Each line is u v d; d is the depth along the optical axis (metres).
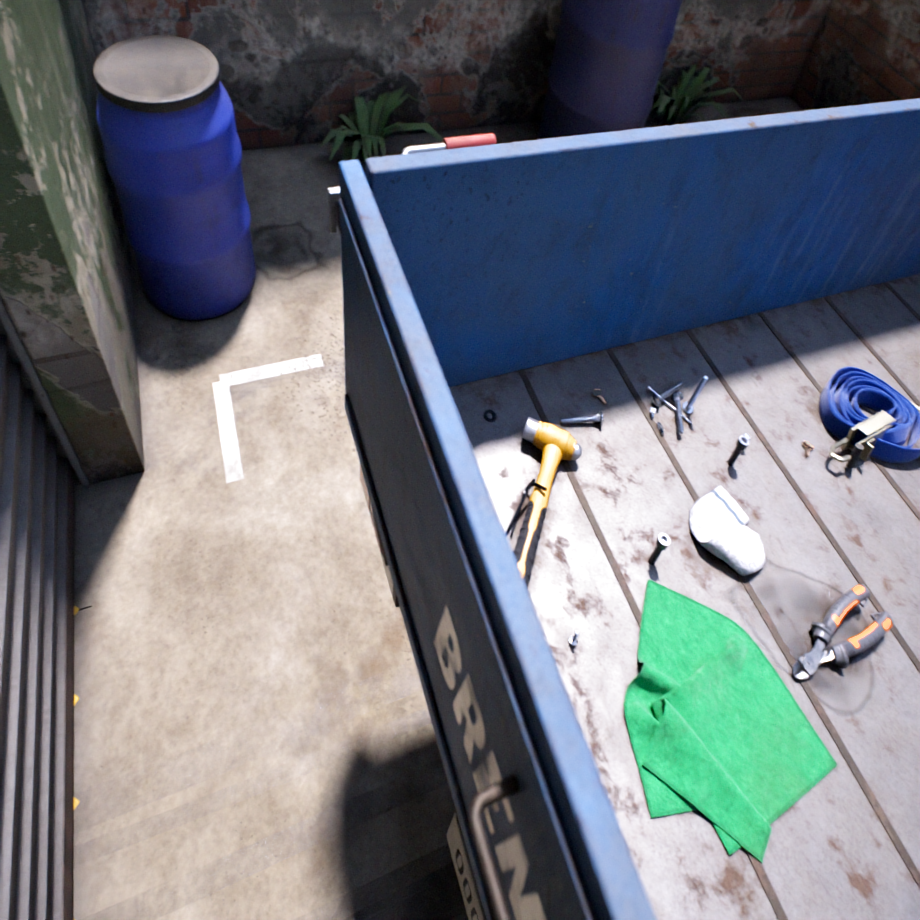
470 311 0.993
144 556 1.666
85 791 1.359
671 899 0.715
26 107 1.226
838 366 1.263
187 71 1.793
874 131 1.082
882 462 1.133
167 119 1.724
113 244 1.952
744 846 0.749
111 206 2.043
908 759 0.839
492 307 1.006
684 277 1.146
